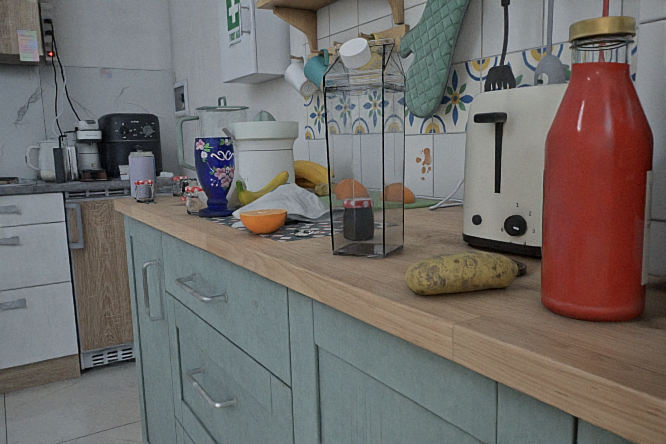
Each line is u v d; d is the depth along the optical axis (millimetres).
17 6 2351
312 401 655
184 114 2889
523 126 600
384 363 520
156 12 2956
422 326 435
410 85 1238
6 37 2342
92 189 2364
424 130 1314
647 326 388
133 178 1467
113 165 2633
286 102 1924
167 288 1190
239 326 839
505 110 620
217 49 2428
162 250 1197
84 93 2803
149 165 1471
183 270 1070
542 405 368
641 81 460
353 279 546
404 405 510
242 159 1332
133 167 1461
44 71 2699
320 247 720
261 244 754
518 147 606
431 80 1178
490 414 409
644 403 287
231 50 1944
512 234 608
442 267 469
